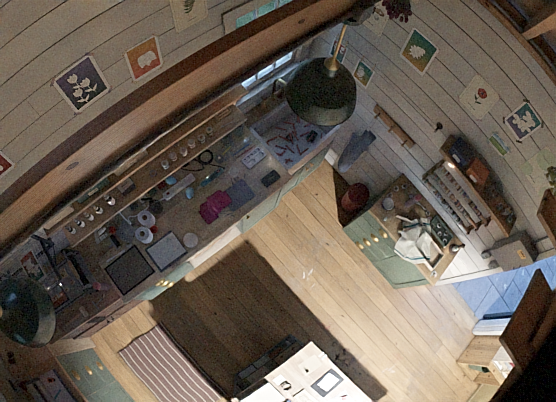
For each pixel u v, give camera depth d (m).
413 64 1.721
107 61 1.269
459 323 2.595
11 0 0.738
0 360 1.612
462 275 2.320
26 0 0.784
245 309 2.789
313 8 0.734
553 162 1.085
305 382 1.769
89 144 0.569
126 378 2.433
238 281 2.903
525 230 1.456
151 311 2.756
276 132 2.791
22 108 1.091
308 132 2.782
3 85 0.943
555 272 2.655
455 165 1.651
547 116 1.028
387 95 2.089
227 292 2.857
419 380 2.356
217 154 2.451
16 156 1.231
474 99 1.451
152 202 2.108
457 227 2.128
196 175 2.381
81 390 1.715
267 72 2.387
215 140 2.051
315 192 3.271
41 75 1.059
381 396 2.325
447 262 2.094
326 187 3.293
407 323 2.663
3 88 0.951
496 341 2.034
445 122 1.750
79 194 0.627
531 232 1.406
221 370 2.524
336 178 3.334
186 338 2.656
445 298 2.741
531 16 0.885
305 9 0.715
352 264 2.958
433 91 1.705
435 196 2.204
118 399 2.062
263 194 2.325
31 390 1.478
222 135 2.066
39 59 1.000
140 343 2.601
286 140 2.759
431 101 1.764
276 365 2.154
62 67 1.113
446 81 1.571
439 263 2.096
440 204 2.197
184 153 1.973
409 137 2.120
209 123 2.101
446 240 2.150
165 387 2.416
